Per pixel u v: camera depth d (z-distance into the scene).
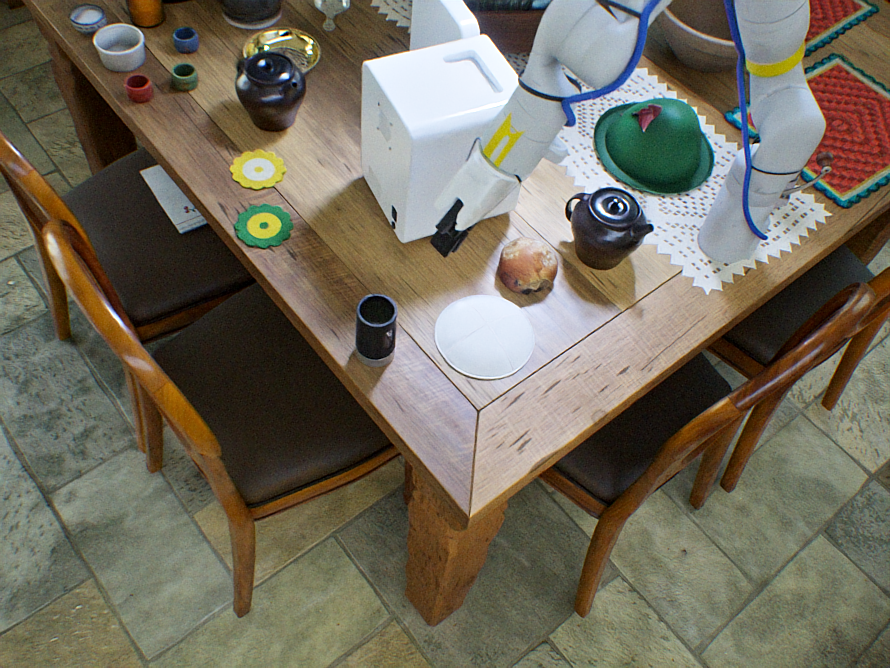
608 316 1.430
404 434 1.268
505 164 1.011
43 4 1.768
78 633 1.807
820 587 2.012
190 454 1.412
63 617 1.822
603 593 1.957
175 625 1.834
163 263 1.803
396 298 1.412
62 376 2.156
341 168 1.573
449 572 1.559
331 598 1.896
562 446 1.280
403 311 1.398
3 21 2.923
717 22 1.895
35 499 1.966
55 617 1.821
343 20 1.827
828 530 2.098
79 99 2.085
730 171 1.411
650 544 2.036
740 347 1.863
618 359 1.380
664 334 1.418
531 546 2.007
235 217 1.482
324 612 1.877
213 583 1.892
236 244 1.452
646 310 1.444
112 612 1.838
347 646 1.840
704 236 1.513
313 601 1.889
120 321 1.147
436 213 1.426
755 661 1.898
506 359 1.339
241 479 1.551
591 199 1.429
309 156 1.584
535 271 1.410
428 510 1.460
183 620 1.841
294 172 1.557
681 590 1.977
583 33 0.892
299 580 1.912
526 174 1.031
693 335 1.422
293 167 1.564
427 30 1.555
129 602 1.853
